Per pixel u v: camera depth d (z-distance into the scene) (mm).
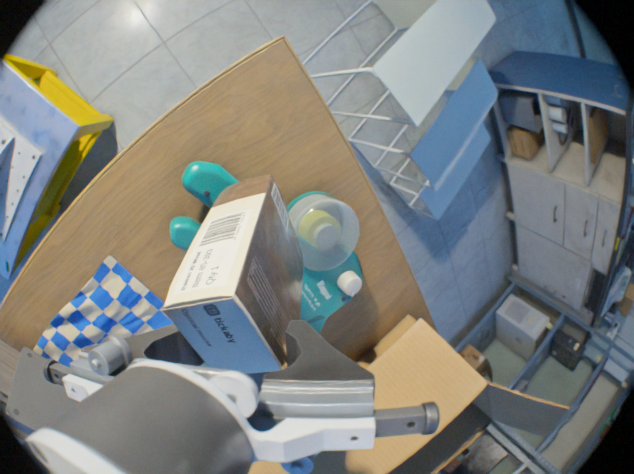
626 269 1216
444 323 1989
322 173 365
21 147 368
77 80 701
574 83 911
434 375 402
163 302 336
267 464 406
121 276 304
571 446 1243
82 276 283
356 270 385
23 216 418
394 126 1258
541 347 1633
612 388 1291
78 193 838
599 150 1018
